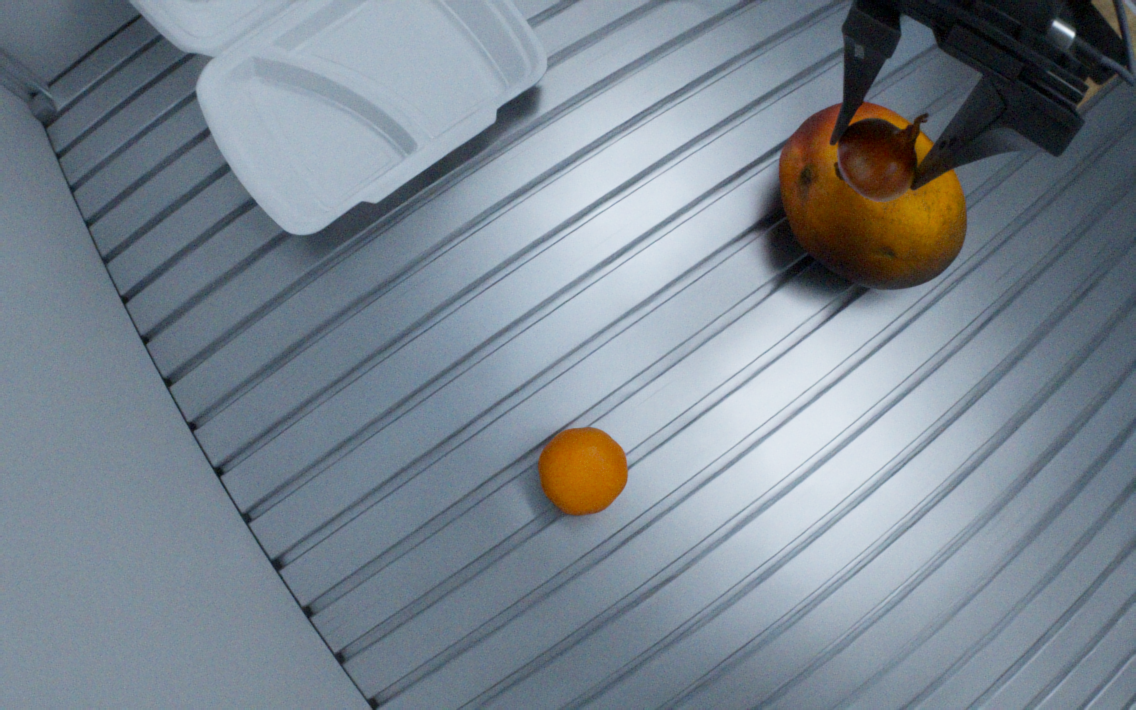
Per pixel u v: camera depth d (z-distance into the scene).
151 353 0.501
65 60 0.528
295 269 0.513
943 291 0.533
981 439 0.504
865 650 0.480
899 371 0.510
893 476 0.499
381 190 0.486
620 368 0.507
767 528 0.492
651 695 0.473
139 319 0.505
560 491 0.447
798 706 0.473
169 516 0.389
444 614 0.479
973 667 0.478
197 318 0.506
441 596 0.493
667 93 0.539
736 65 0.557
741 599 0.484
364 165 0.522
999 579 0.488
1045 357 0.515
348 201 0.484
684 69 0.542
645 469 0.497
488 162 0.528
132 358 0.469
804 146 0.452
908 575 0.488
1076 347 0.517
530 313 0.517
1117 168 0.543
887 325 0.515
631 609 0.483
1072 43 0.227
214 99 0.501
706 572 0.487
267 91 0.531
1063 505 0.501
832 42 0.550
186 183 0.521
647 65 0.555
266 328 0.506
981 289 0.521
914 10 0.217
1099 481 0.501
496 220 0.521
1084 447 0.504
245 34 0.503
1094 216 0.547
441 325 0.509
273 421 0.496
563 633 0.479
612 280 0.516
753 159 0.532
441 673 0.473
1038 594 0.488
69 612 0.255
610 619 0.488
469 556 0.486
